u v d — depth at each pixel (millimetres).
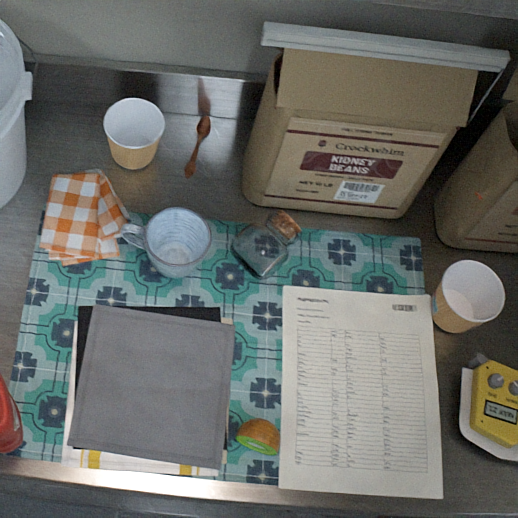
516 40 965
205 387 919
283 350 949
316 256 1027
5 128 927
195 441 880
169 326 967
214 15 1011
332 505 835
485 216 939
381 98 856
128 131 1140
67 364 944
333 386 918
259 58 1074
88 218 1040
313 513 973
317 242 1039
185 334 960
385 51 825
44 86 1154
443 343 948
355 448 872
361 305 982
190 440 881
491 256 1020
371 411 898
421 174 951
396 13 959
